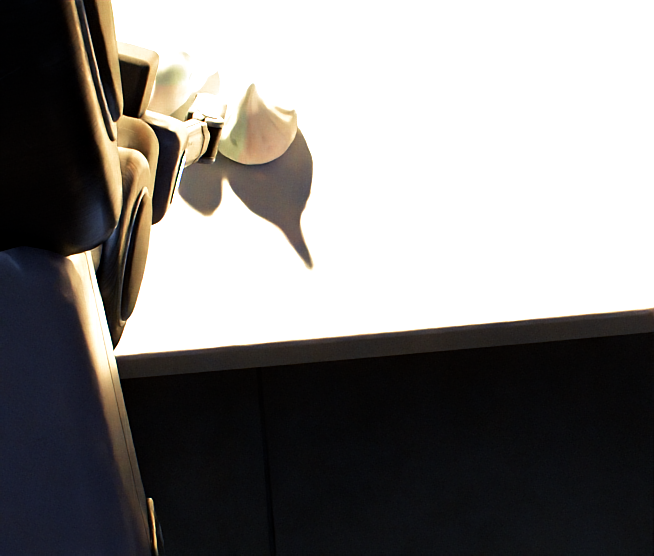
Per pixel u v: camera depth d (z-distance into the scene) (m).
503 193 0.773
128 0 0.814
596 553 1.457
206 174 0.779
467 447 1.494
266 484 1.486
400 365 1.523
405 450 1.494
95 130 0.214
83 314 0.233
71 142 0.210
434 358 1.525
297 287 0.758
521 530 1.466
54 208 0.218
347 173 0.778
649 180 0.774
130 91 0.597
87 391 0.233
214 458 1.495
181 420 1.509
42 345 0.226
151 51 0.614
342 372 1.522
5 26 0.200
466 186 0.774
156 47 0.763
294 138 0.785
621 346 1.525
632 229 0.765
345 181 0.776
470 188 0.774
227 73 0.798
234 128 0.764
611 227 0.765
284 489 1.484
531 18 0.806
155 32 0.767
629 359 1.521
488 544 1.462
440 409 1.507
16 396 0.226
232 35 0.805
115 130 0.240
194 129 0.662
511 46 0.800
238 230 0.769
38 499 0.232
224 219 0.771
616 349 1.524
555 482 1.481
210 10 0.811
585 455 1.489
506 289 0.756
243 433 1.503
